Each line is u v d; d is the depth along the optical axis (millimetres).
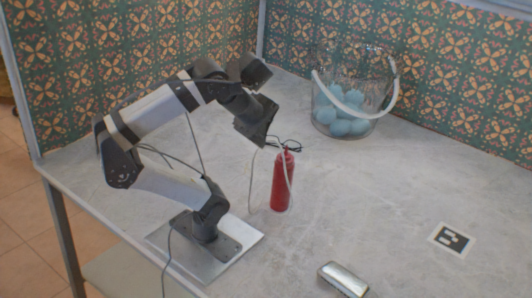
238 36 1893
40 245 2076
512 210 1347
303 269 1111
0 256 2010
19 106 1242
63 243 1546
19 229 2144
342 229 1231
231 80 878
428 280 1112
